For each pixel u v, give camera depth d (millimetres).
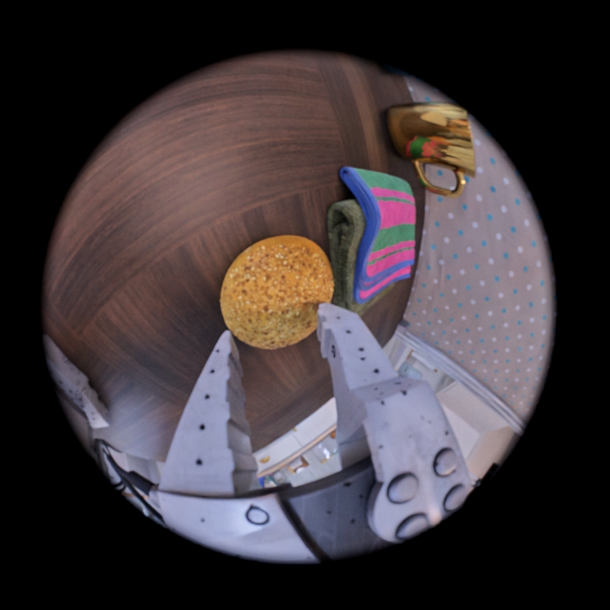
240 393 53
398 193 107
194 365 100
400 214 114
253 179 68
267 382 163
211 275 82
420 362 1219
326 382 271
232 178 62
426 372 1213
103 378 52
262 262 72
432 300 302
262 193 75
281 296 74
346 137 77
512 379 122
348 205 94
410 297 358
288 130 59
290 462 860
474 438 533
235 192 67
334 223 109
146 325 68
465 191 123
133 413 75
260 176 69
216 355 55
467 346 249
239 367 63
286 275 74
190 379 103
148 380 79
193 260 72
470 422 641
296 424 322
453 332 278
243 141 53
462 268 203
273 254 73
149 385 81
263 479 765
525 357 90
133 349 66
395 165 119
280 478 835
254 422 198
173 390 96
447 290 255
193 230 65
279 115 50
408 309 382
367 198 89
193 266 74
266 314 75
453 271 224
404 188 117
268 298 73
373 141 89
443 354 326
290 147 67
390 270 157
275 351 146
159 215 51
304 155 74
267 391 173
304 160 76
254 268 71
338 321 67
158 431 99
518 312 108
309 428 974
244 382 141
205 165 51
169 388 93
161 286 67
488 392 191
